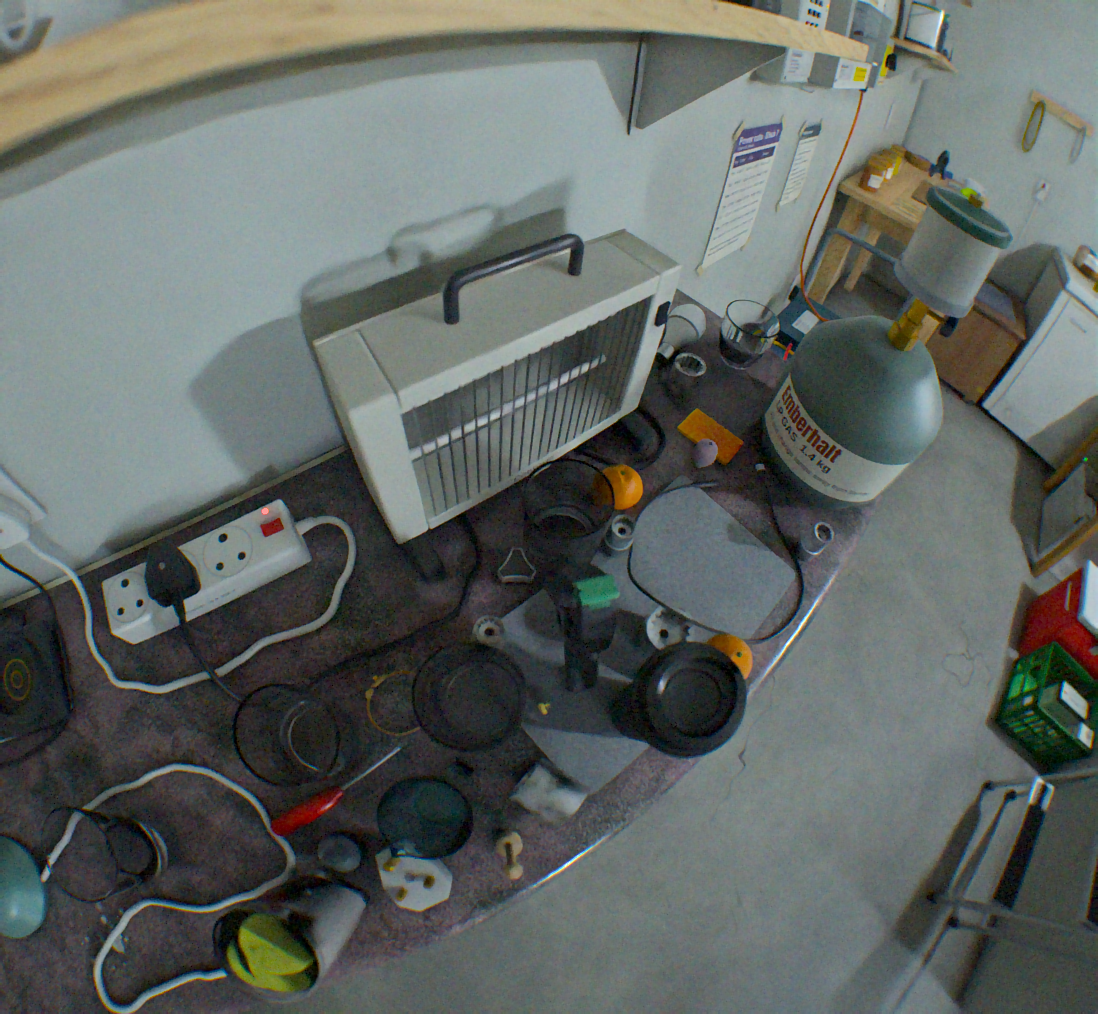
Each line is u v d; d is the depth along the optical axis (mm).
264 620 359
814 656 952
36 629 265
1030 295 1605
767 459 518
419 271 463
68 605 313
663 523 458
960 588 994
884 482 392
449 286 323
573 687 314
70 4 162
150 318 307
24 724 180
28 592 302
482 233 488
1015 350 1446
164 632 326
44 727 193
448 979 309
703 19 192
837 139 1113
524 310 357
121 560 374
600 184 564
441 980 304
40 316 241
